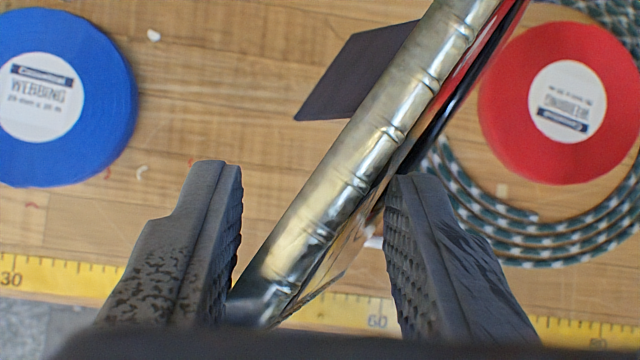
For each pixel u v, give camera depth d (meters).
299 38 0.430
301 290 0.110
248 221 0.425
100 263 0.414
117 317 0.069
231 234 0.103
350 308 0.431
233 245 0.108
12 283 0.406
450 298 0.079
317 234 0.100
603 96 0.427
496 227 0.438
